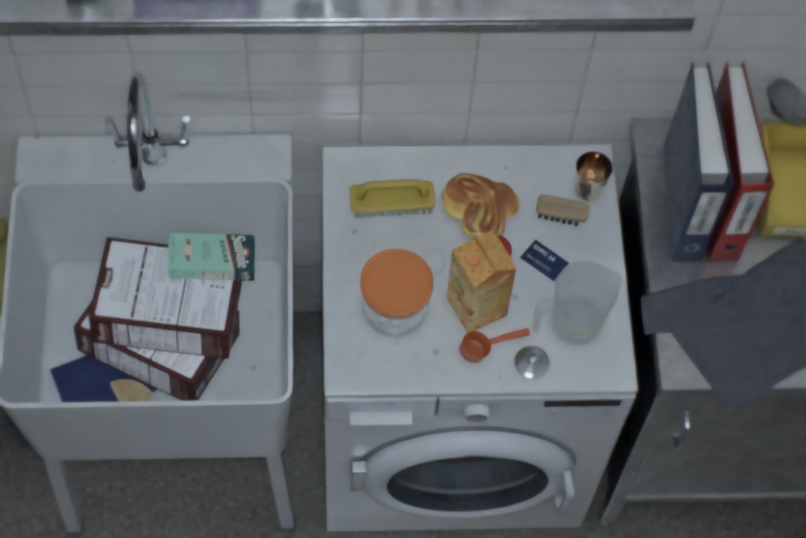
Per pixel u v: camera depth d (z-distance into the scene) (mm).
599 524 3933
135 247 3397
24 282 3363
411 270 3146
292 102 3309
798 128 3288
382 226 3318
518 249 3302
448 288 3203
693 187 3041
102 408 3127
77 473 3957
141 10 2619
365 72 3221
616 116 3387
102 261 3373
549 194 3362
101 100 3284
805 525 3945
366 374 3169
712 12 3075
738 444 3483
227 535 3896
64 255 3571
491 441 3315
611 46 3165
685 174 3122
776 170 3339
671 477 3653
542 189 3367
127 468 3966
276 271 3602
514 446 3328
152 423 3215
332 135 3424
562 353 3200
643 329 3366
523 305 3245
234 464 3977
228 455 3414
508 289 3122
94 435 3274
